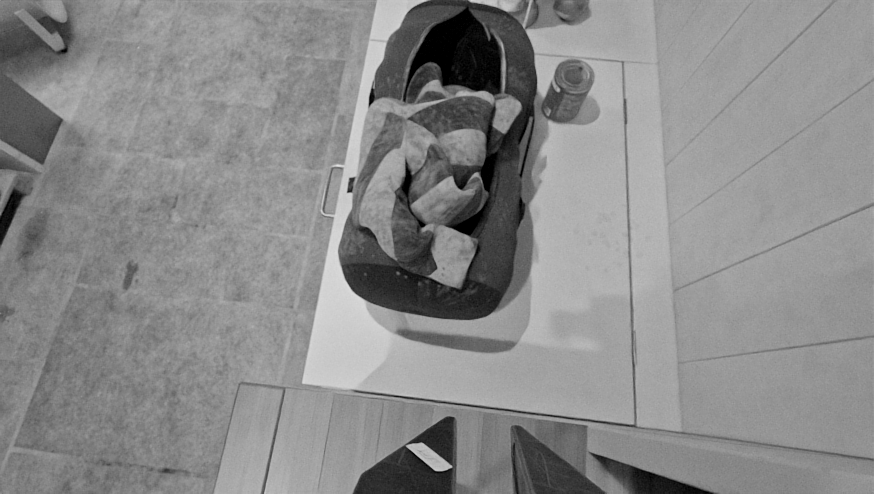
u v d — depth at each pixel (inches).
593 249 34.31
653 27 41.28
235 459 15.00
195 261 54.36
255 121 60.82
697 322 29.65
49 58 64.78
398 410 15.44
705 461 8.63
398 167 24.10
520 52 30.26
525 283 33.50
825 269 20.18
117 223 56.13
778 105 24.28
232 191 57.39
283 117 60.97
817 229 21.43
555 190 35.98
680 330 31.60
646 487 14.58
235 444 15.16
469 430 15.21
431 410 15.43
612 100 38.72
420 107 26.91
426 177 24.25
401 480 4.84
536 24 41.57
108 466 47.04
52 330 51.82
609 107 38.49
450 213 24.17
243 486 14.73
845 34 20.46
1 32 60.14
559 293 33.21
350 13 66.84
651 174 36.34
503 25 30.85
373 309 33.00
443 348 32.01
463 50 36.50
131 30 66.30
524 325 32.47
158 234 55.58
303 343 50.97
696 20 34.00
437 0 31.29
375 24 41.82
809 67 22.38
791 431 21.08
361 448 15.07
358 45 64.85
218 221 56.05
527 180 36.30
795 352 21.33
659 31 40.36
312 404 15.54
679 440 10.58
